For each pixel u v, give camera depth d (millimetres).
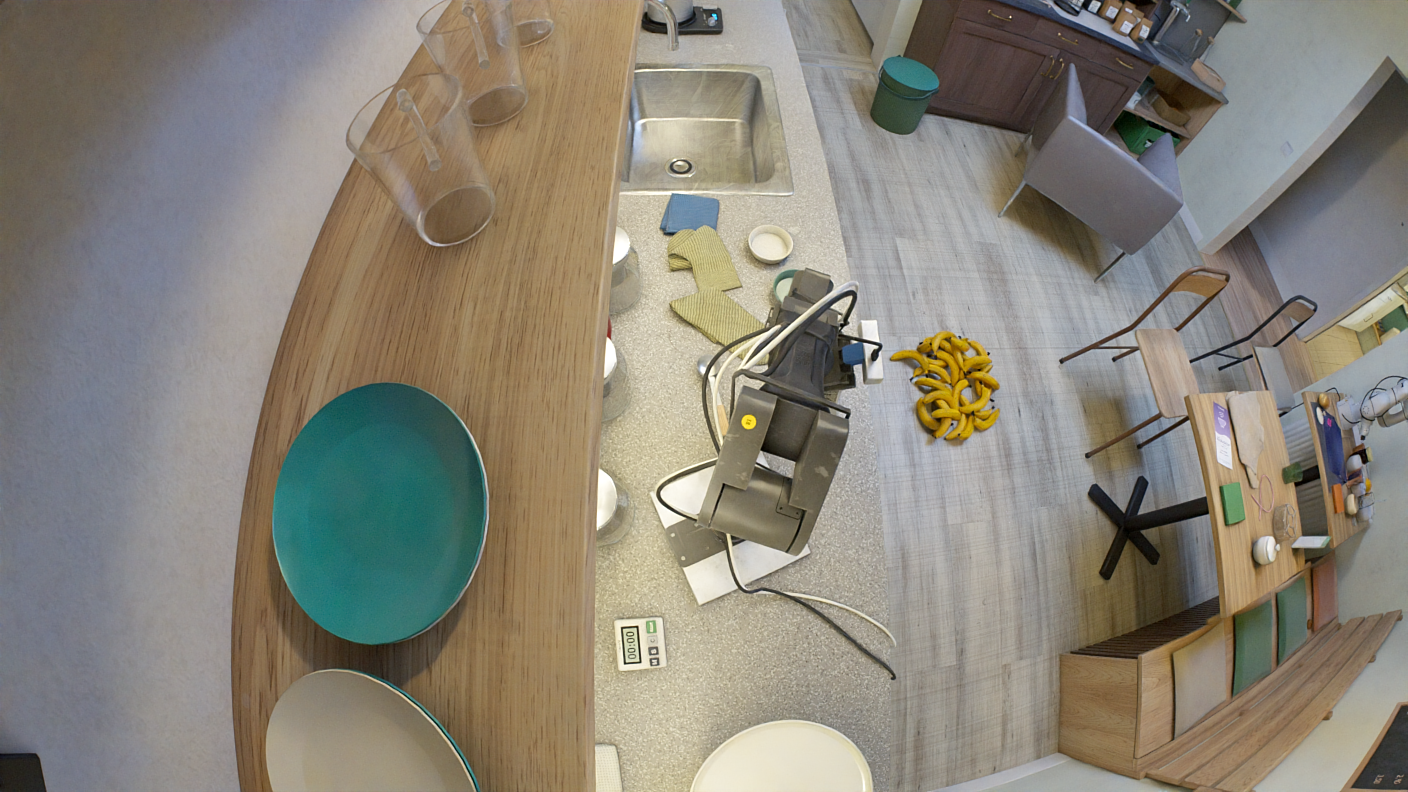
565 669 214
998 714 1390
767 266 964
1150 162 1601
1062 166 1722
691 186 1037
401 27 366
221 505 217
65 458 107
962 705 1414
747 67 1217
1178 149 2239
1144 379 1890
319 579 210
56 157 82
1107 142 1494
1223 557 875
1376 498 868
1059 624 1502
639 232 991
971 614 1536
